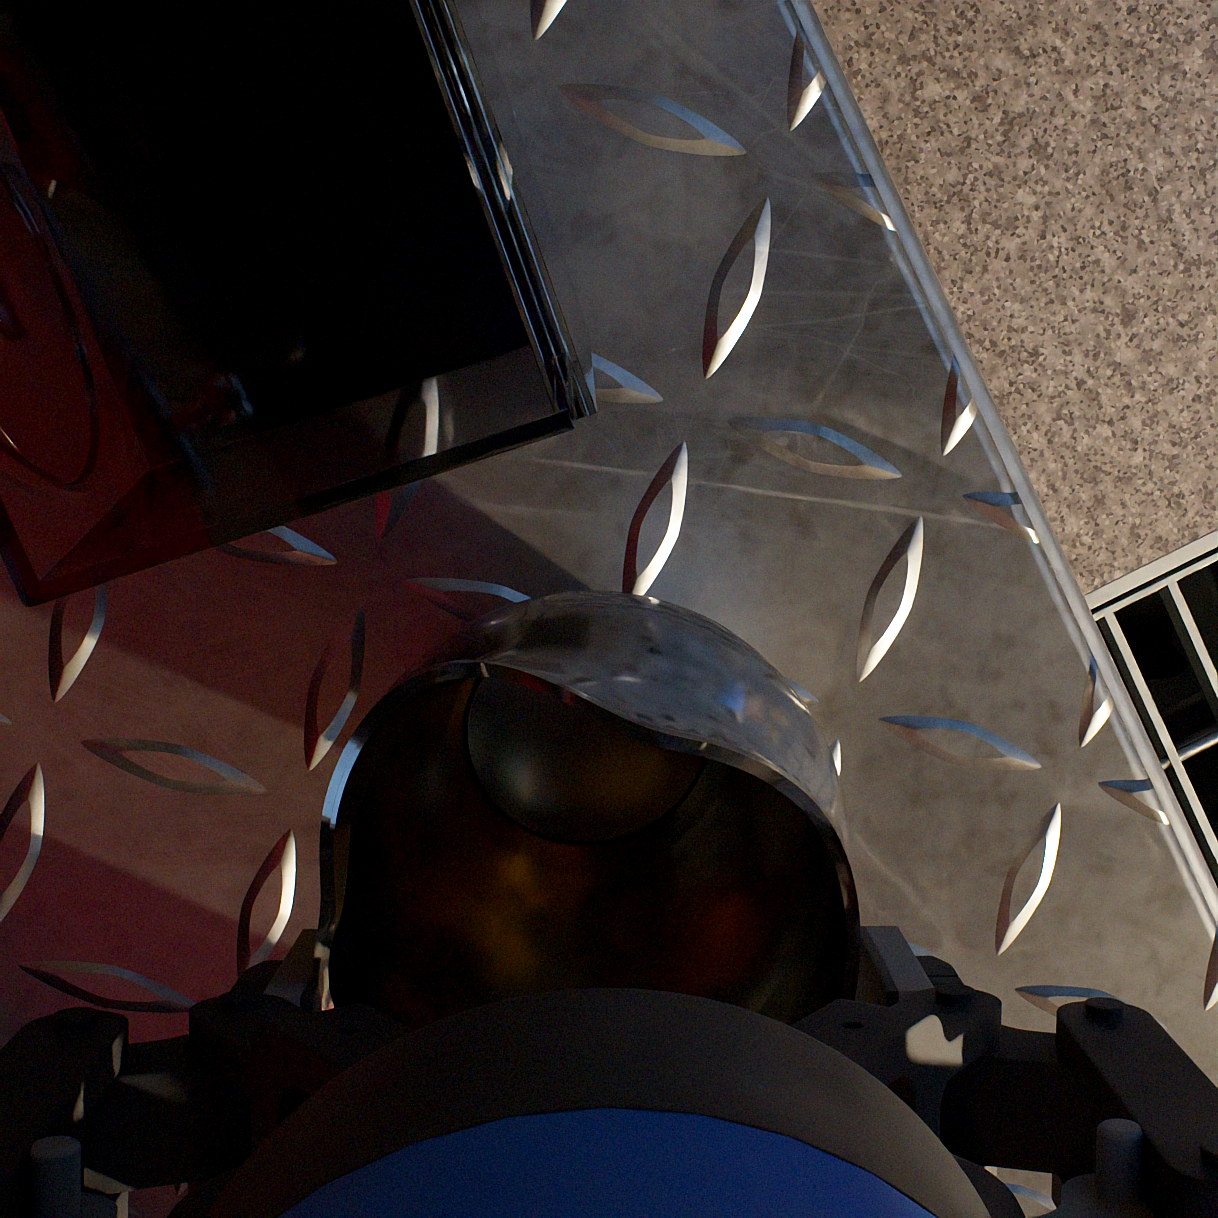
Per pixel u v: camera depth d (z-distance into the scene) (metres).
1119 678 0.365
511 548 0.328
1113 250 0.859
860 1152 0.133
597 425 0.324
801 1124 0.132
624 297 0.319
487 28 0.305
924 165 0.838
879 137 0.833
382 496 0.323
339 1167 0.128
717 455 0.328
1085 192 0.850
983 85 0.833
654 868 0.336
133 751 0.329
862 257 0.322
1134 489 0.890
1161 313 0.869
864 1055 0.201
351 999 0.259
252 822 0.335
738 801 0.330
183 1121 0.221
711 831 0.333
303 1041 0.202
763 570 0.334
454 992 0.304
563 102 0.310
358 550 0.325
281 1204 0.127
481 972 0.311
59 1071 0.205
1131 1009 0.236
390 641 0.329
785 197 0.318
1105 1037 0.224
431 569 0.327
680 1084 0.133
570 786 0.339
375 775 0.301
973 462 0.334
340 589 0.326
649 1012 0.149
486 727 0.334
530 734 0.335
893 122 0.832
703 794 0.339
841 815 0.275
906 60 0.826
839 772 0.346
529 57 0.307
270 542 0.322
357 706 0.332
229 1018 0.225
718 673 0.267
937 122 0.834
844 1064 0.154
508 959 0.316
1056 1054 0.233
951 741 0.347
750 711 0.263
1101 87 0.839
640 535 0.330
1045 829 0.354
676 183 0.315
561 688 0.234
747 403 0.326
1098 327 0.867
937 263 0.850
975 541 0.338
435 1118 0.130
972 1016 0.231
